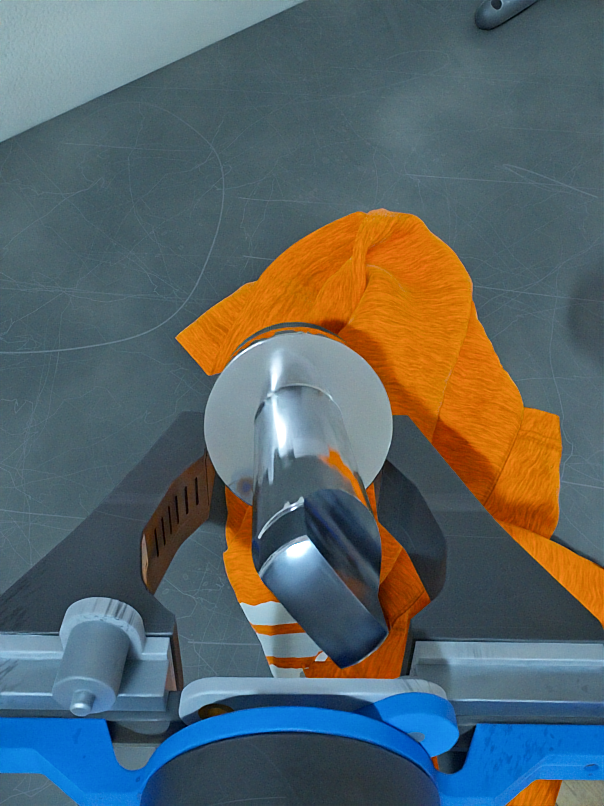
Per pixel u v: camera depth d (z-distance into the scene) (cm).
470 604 15.4
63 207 42.0
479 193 43.2
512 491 32.7
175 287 39.3
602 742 13.7
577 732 13.9
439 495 18.2
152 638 14.6
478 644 14.7
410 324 34.8
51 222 41.4
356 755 11.3
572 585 30.4
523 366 37.3
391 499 19.8
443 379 34.4
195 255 40.4
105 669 13.0
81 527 17.0
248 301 35.8
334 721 11.7
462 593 15.7
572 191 43.4
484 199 43.0
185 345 36.4
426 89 47.6
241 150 44.5
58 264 39.9
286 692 12.4
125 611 13.9
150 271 39.8
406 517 19.4
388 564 28.9
